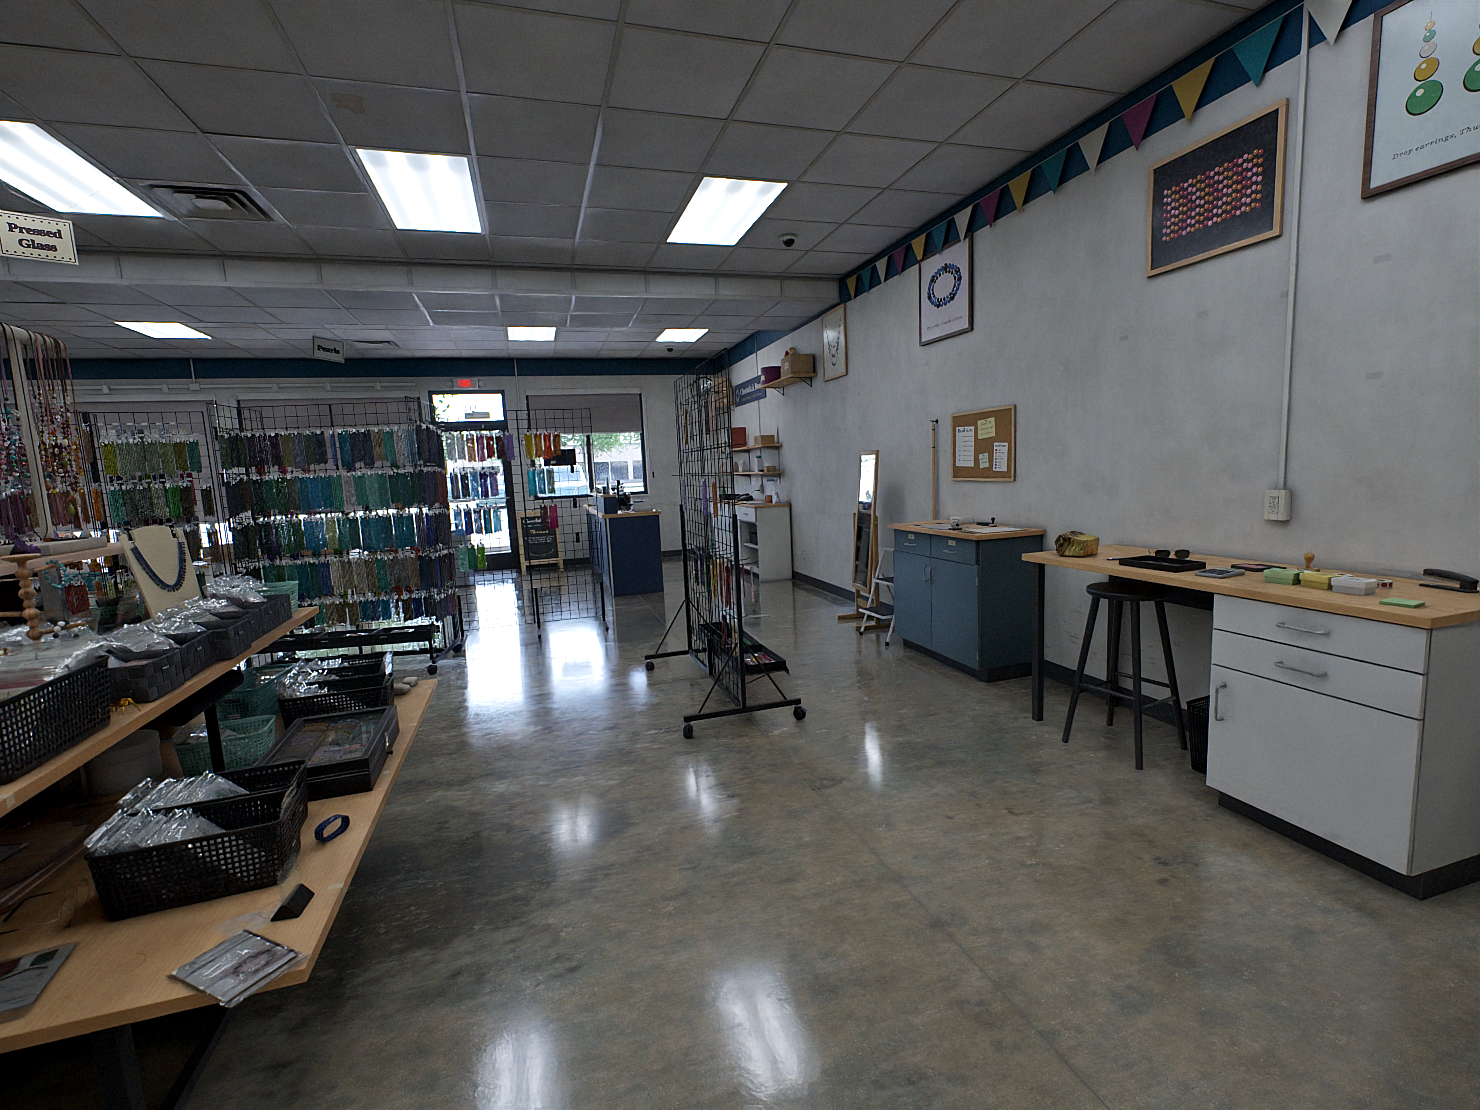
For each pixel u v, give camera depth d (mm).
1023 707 3610
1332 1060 1477
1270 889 2049
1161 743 3091
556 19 2510
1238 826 2393
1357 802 2039
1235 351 2852
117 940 1311
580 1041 1622
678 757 3194
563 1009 1722
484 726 3717
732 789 2851
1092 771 2855
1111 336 3441
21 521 2003
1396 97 2259
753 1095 1461
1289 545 2711
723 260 5536
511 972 1859
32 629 1463
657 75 2897
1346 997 1641
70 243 3467
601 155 3604
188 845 1393
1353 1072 1446
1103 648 3657
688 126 3341
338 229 4459
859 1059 1536
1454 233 2161
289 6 2374
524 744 3439
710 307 6257
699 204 4350
